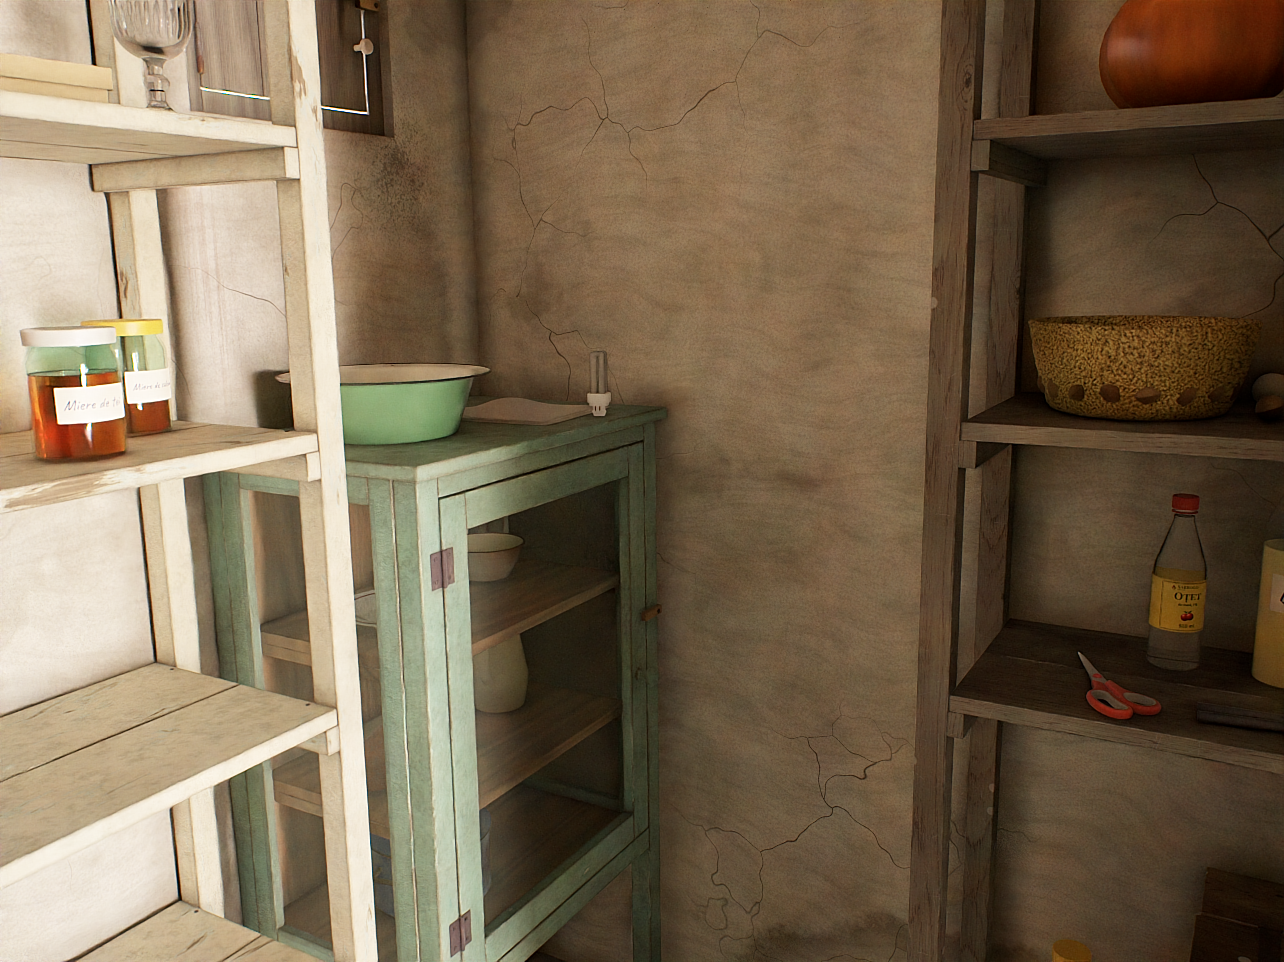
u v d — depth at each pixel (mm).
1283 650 1346
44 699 1384
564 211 1926
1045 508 1601
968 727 1378
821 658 1825
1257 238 1409
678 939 2076
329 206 1723
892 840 1818
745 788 1943
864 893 1861
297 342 1267
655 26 1779
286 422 1685
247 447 1189
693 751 1985
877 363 1690
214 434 1270
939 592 1339
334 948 1423
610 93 1841
